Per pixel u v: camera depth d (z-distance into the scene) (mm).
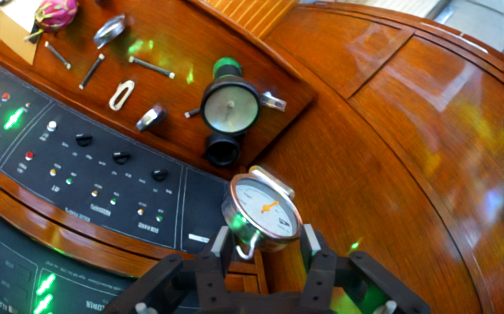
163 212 375
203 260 99
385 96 353
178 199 424
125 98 389
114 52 316
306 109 543
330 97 485
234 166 602
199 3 283
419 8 963
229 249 132
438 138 239
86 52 291
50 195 210
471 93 194
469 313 97
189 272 95
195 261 98
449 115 229
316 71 568
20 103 208
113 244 223
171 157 492
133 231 301
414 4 945
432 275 174
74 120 325
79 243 184
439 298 148
